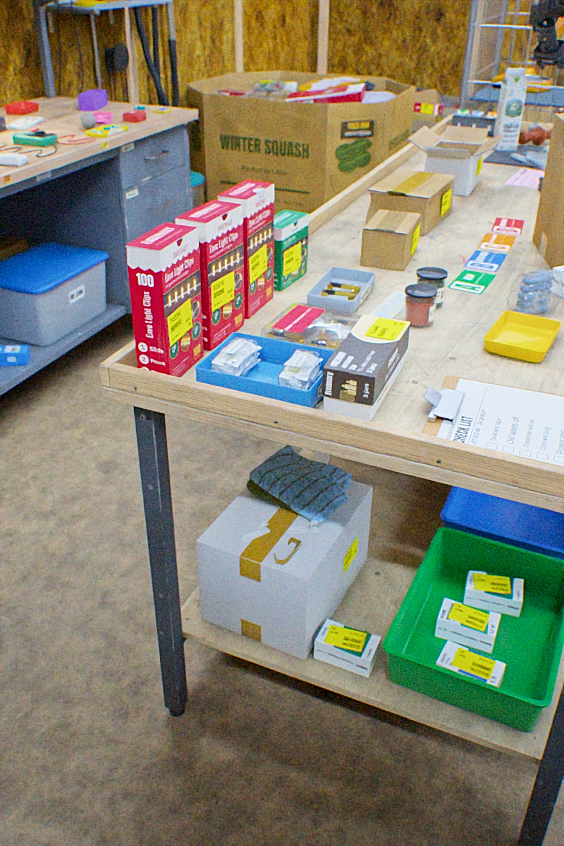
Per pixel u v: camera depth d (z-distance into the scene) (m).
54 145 2.596
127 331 3.495
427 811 1.577
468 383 1.311
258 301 1.560
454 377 1.329
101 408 2.920
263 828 1.544
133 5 3.485
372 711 1.781
